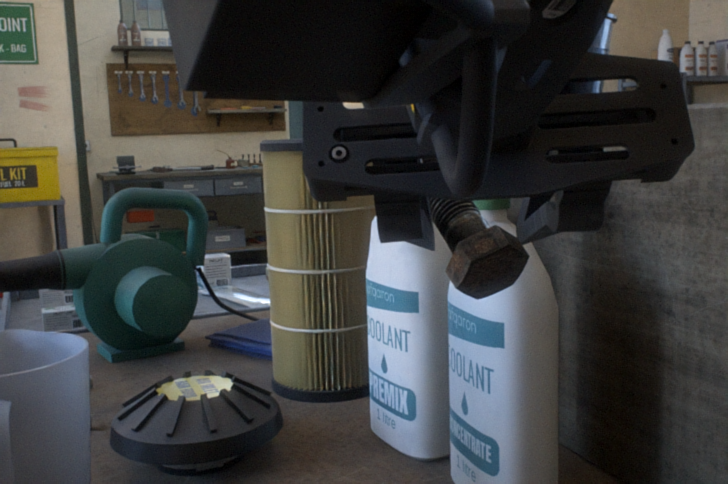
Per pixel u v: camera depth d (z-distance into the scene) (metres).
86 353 0.517
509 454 0.554
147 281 0.954
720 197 0.516
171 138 7.006
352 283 0.833
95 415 0.823
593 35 0.212
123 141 6.844
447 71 0.167
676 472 0.574
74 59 3.430
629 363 0.610
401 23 0.155
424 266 0.657
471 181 0.179
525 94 0.231
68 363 0.492
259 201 7.401
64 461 0.496
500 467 0.558
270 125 7.339
